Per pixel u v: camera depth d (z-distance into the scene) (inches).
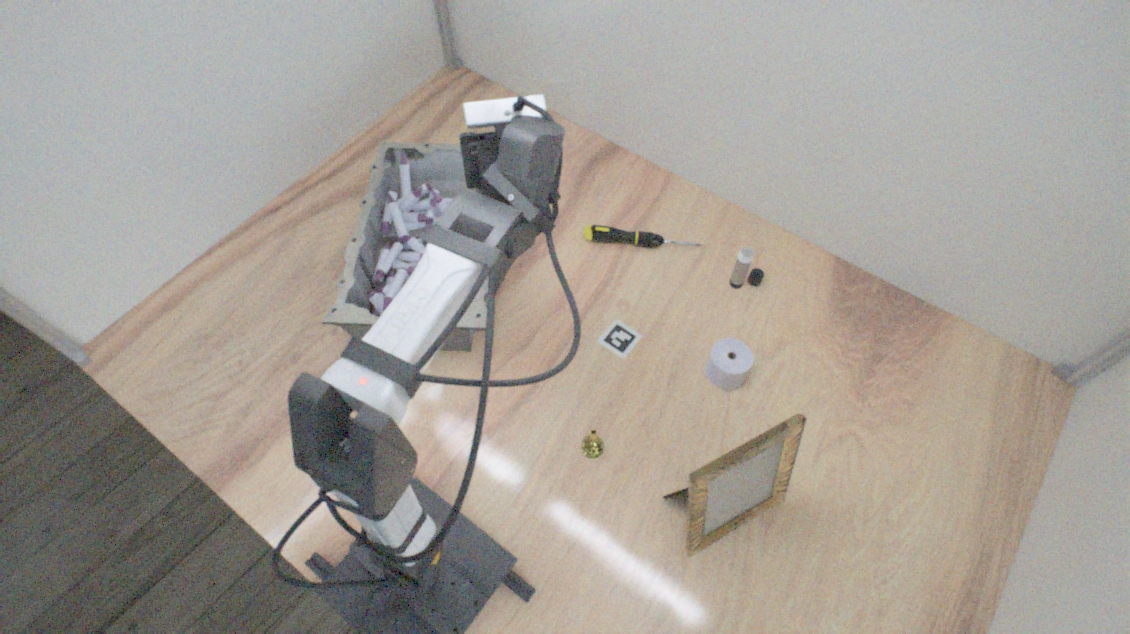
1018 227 37.76
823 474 39.34
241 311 45.81
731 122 45.13
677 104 46.99
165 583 69.11
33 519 72.78
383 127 55.44
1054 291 39.24
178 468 75.65
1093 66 30.12
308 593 68.43
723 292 46.31
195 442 40.76
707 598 35.76
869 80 37.00
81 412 79.46
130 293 45.31
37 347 84.27
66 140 37.09
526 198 26.00
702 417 41.32
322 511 38.43
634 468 39.62
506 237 24.61
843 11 35.19
